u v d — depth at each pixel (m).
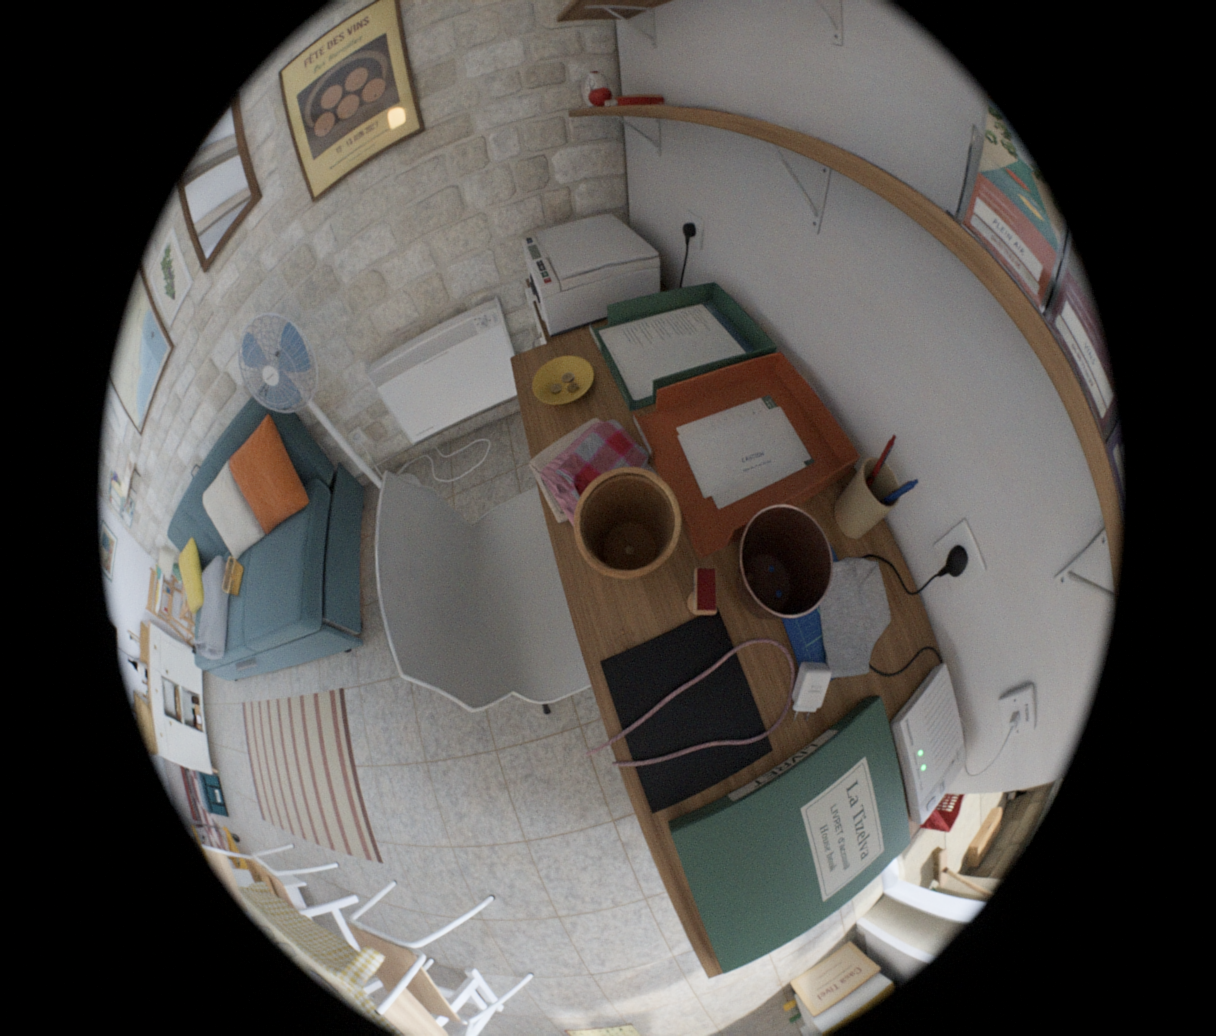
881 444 0.422
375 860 0.640
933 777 0.201
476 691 0.501
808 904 0.170
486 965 0.437
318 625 0.845
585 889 0.686
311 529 0.946
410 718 0.989
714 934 0.177
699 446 0.521
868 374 0.407
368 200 0.625
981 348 0.181
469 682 0.500
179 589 0.829
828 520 0.451
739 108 0.359
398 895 0.569
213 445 0.737
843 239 0.340
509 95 0.569
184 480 0.630
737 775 0.311
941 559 0.318
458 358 1.182
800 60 0.173
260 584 0.815
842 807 0.233
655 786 0.315
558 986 0.406
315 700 0.977
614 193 0.975
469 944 0.495
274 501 0.854
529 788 0.881
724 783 0.309
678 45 0.340
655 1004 0.327
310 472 1.052
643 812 0.303
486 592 0.725
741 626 0.399
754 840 0.241
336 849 0.607
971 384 0.215
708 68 0.338
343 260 0.726
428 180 0.689
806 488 0.424
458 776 0.893
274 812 0.569
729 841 0.246
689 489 0.492
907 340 0.306
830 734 0.296
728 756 0.322
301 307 0.736
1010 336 0.126
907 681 0.314
